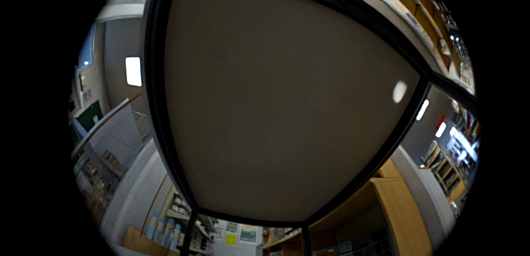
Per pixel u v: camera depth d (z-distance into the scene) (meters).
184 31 0.219
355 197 0.586
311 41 0.245
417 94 0.276
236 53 0.259
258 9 0.208
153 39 0.182
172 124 0.356
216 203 0.652
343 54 0.256
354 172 0.491
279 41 0.247
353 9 0.167
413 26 1.055
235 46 0.251
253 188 0.533
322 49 0.254
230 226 3.588
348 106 0.327
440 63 1.190
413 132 2.475
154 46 0.193
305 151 0.412
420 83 0.258
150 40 0.188
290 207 0.652
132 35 1.194
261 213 0.706
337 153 0.421
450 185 1.136
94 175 0.908
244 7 0.204
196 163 0.453
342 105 0.326
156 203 0.791
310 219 0.759
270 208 0.657
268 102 0.323
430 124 2.337
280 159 0.430
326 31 0.231
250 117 0.345
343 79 0.288
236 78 0.290
